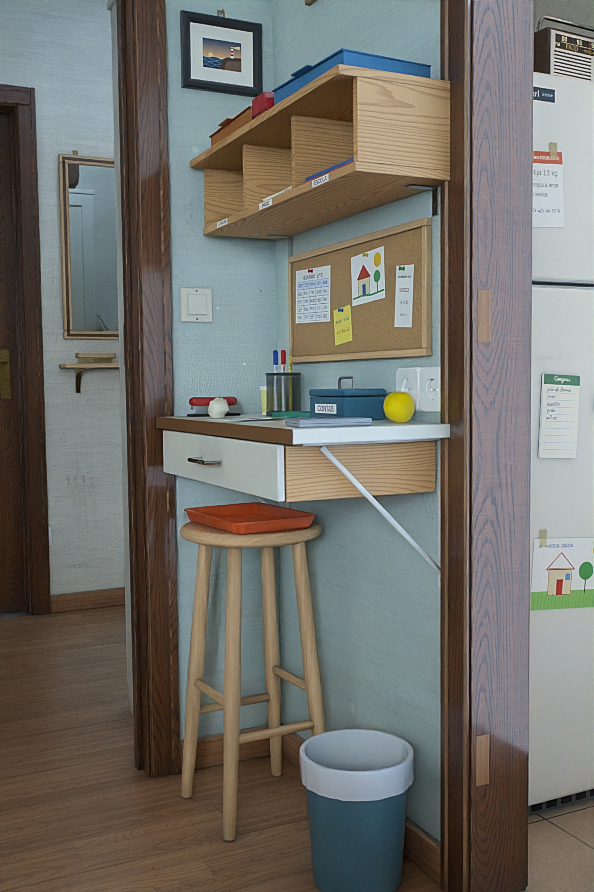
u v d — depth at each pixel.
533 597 1.918
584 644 1.990
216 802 2.091
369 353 1.874
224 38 2.193
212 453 1.826
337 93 1.610
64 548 3.857
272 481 1.575
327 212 1.903
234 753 1.910
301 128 1.740
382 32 1.811
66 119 3.758
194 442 1.917
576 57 2.049
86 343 3.847
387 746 1.813
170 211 2.169
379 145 1.546
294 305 2.184
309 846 1.888
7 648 3.336
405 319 1.758
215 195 2.168
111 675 3.013
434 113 1.589
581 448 1.954
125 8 2.140
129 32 2.120
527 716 1.699
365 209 1.875
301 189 1.708
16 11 3.651
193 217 2.194
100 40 3.799
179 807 2.068
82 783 2.199
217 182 2.168
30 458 3.762
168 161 2.159
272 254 2.288
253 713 2.339
